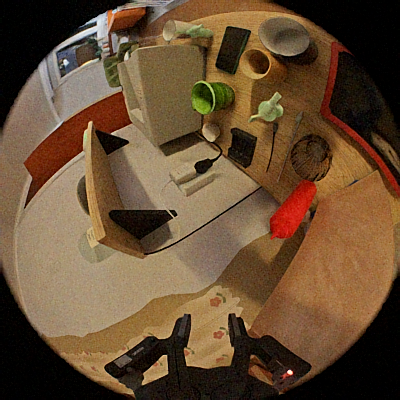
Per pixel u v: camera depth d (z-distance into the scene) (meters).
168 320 0.223
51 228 0.310
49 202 0.374
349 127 0.098
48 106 0.826
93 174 0.215
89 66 0.922
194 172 0.366
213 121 0.420
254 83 0.216
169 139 0.429
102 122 0.625
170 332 0.204
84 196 0.226
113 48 0.910
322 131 0.162
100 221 0.159
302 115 0.180
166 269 0.295
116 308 0.221
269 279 0.278
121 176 0.449
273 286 0.267
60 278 0.219
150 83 0.237
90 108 0.505
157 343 0.056
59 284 0.205
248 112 0.290
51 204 0.369
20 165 0.366
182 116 0.386
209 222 0.338
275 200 0.407
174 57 0.202
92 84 1.330
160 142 0.415
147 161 0.489
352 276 0.053
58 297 0.175
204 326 0.218
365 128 0.066
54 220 0.331
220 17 0.086
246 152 0.369
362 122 0.066
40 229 0.294
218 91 0.243
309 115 0.167
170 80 0.260
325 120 0.142
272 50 0.100
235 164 0.487
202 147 0.536
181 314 0.234
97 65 1.038
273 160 0.318
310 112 0.161
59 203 0.376
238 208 0.389
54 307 0.140
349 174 0.146
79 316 0.168
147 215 0.276
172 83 0.271
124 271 0.281
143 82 0.224
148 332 0.196
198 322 0.224
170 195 0.408
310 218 0.291
